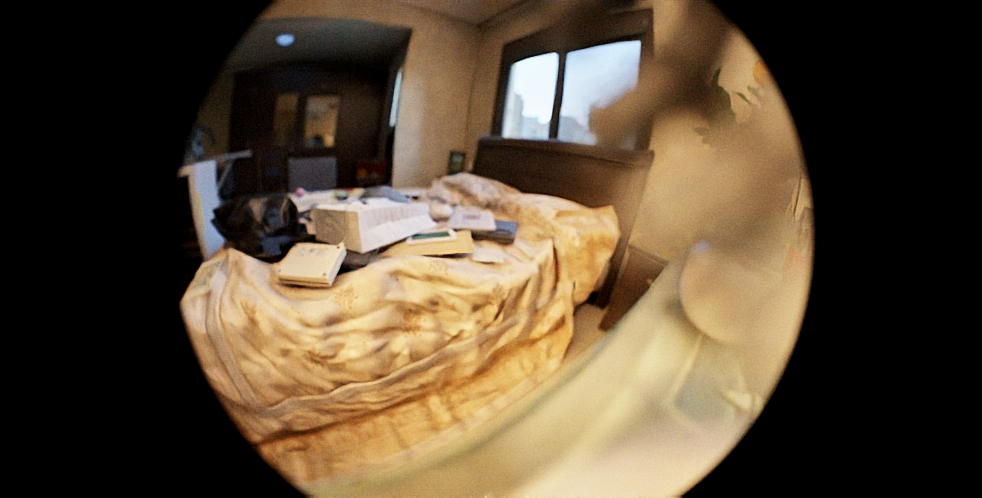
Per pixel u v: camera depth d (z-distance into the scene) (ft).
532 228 3.652
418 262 1.919
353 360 1.398
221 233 1.320
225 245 1.535
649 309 0.438
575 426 0.193
